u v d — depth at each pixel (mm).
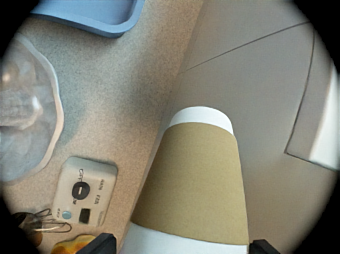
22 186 304
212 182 67
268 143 105
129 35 318
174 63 354
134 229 66
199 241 53
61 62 291
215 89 191
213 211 59
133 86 338
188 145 79
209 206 60
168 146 85
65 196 273
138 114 351
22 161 255
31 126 285
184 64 339
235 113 146
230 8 211
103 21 295
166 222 58
